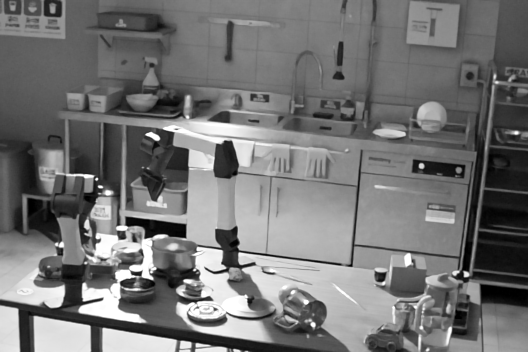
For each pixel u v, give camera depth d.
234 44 5.478
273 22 5.380
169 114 5.192
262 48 5.444
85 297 2.858
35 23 5.754
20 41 5.816
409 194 4.829
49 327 4.350
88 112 5.147
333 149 4.854
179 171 5.603
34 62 5.832
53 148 5.478
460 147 4.815
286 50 5.412
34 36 5.780
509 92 4.670
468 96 5.228
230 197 3.156
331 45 5.340
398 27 5.219
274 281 3.118
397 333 2.658
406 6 5.175
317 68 5.397
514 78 4.642
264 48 5.441
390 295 3.046
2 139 5.800
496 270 4.886
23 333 2.887
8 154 5.501
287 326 2.757
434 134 5.113
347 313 2.878
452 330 2.756
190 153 5.054
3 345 4.123
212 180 5.061
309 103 5.451
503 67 5.038
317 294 3.023
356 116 5.404
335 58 5.042
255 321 2.781
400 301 2.874
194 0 5.463
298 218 5.001
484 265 4.956
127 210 5.252
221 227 3.182
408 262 3.095
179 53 5.575
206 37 5.507
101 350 3.578
